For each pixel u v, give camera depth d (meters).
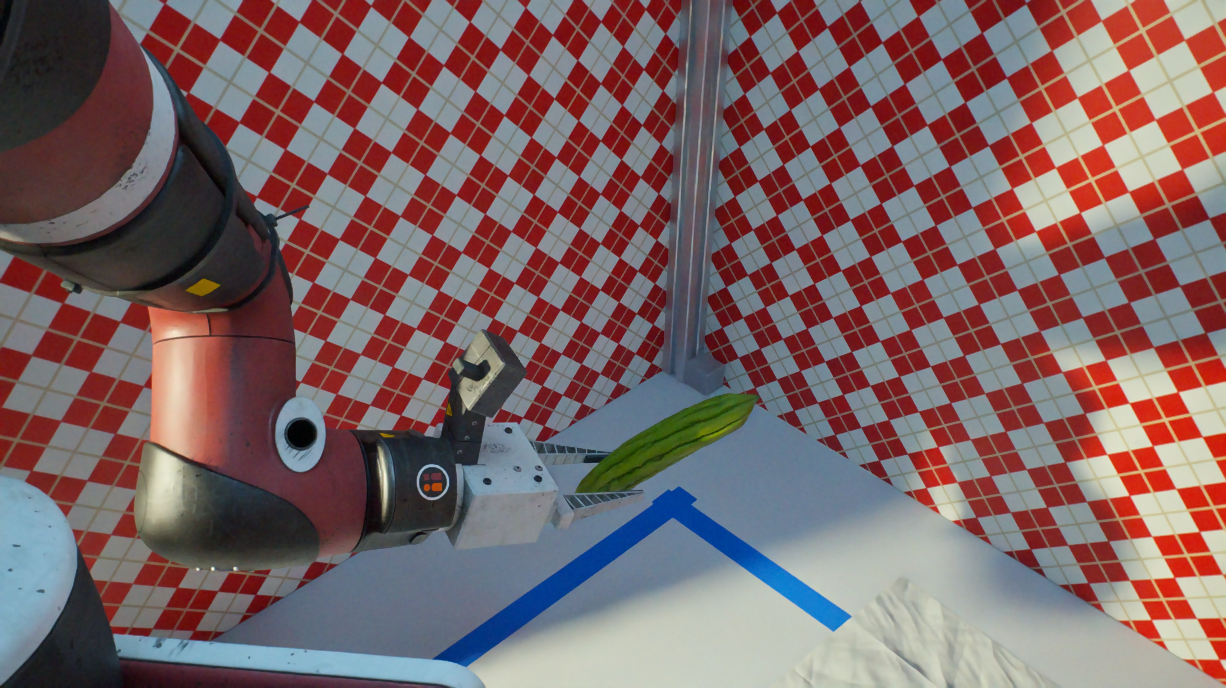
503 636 0.932
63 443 0.729
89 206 0.319
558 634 0.935
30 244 0.338
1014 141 0.833
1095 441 0.894
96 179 0.307
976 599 0.977
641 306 1.188
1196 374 0.799
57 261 0.351
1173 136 0.737
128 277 0.391
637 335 1.210
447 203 0.893
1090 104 0.773
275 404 0.578
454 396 0.639
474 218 0.926
